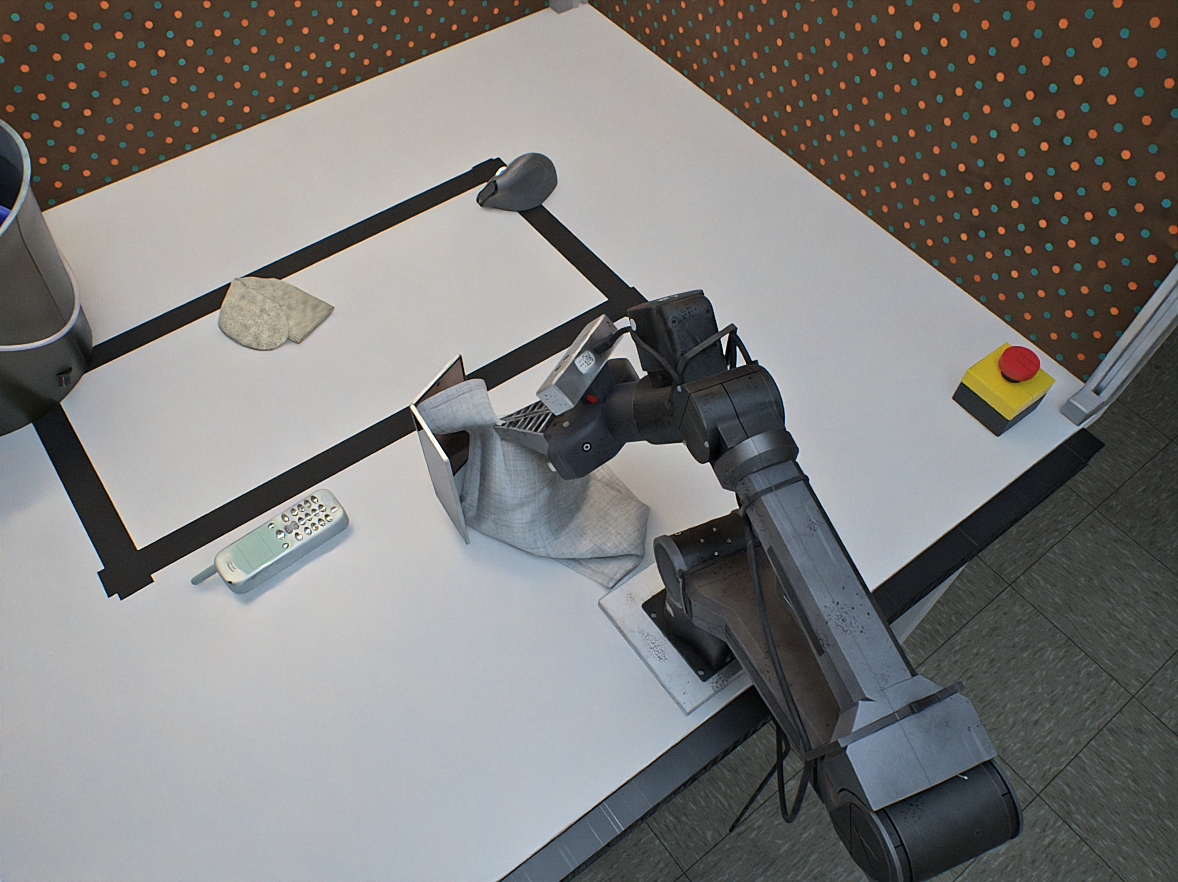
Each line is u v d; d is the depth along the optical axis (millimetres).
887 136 1064
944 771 478
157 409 986
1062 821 1603
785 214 1162
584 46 1367
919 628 1806
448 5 1314
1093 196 886
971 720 490
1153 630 1805
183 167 1209
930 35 945
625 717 800
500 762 778
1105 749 1673
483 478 857
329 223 1150
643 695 811
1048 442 966
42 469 942
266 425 974
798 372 1018
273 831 746
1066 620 1816
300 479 936
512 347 1037
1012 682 1744
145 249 1123
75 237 1134
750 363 598
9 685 814
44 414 979
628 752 783
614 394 689
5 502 920
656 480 938
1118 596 1846
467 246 1127
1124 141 832
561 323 1057
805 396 999
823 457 954
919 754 480
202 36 1130
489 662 828
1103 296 934
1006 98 909
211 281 1093
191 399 993
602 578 868
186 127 1200
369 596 864
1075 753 1669
